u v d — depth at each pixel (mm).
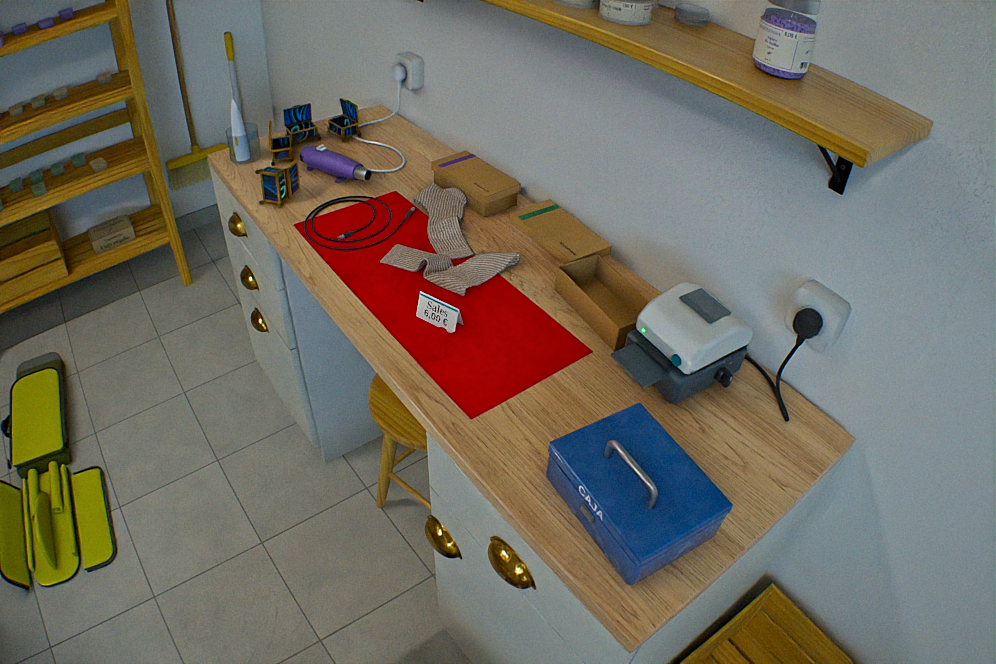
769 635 1265
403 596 1565
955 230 727
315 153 1466
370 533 1695
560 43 1182
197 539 1630
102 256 2233
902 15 667
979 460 799
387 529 1708
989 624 846
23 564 1452
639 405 901
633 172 1174
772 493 883
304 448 1891
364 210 1374
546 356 1070
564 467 830
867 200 821
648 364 985
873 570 1035
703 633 1176
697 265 1138
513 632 1048
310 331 1545
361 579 1592
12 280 1969
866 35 719
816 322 910
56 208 2258
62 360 2086
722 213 1047
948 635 925
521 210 1297
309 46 2110
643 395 1017
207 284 2440
